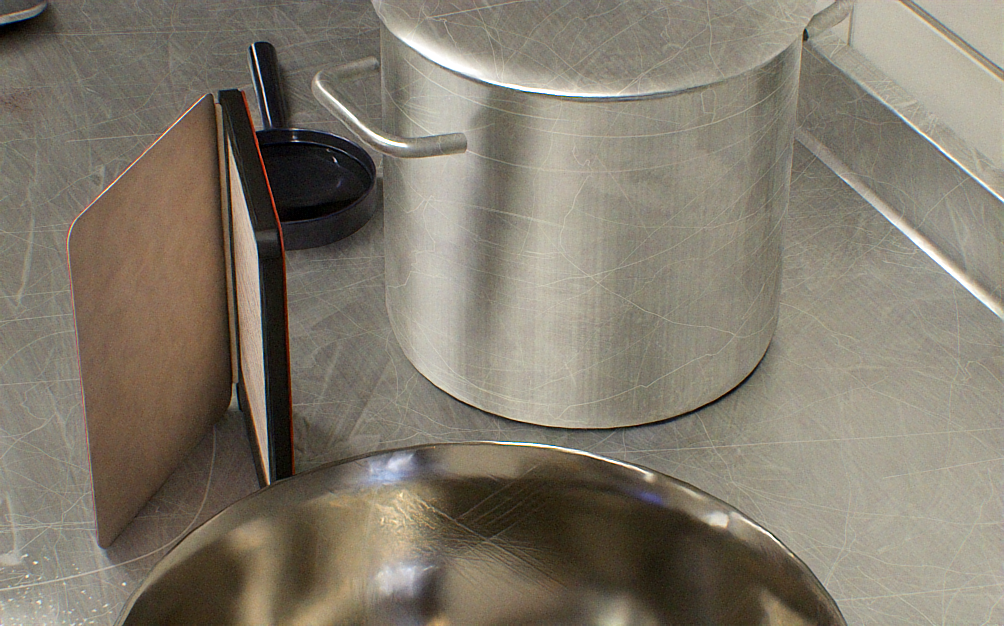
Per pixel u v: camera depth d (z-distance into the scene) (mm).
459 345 1273
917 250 1410
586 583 1105
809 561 1204
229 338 1275
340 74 1237
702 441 1275
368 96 1533
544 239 1215
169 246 1190
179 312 1215
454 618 1112
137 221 1155
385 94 1255
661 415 1283
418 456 1094
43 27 1593
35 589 1183
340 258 1398
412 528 1104
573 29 1197
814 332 1349
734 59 1187
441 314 1272
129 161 1473
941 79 1413
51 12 1608
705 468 1258
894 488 1248
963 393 1308
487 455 1097
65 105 1520
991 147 1387
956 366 1327
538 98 1171
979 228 1366
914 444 1275
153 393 1211
